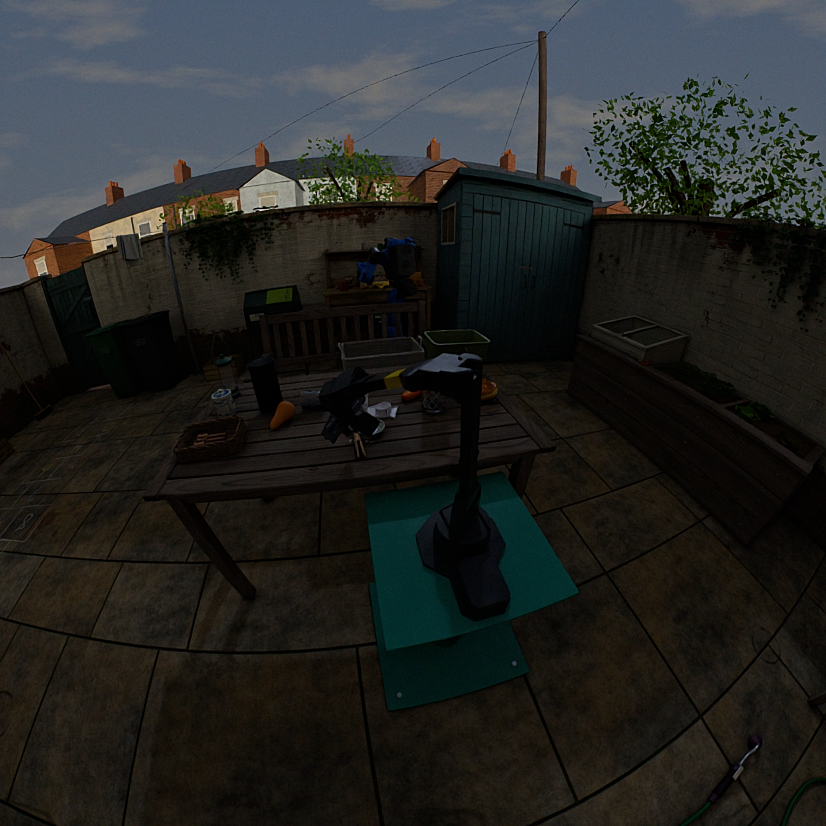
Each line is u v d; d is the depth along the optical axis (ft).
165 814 0.962
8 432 6.282
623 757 1.628
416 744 2.081
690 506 4.679
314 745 1.995
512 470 3.276
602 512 4.869
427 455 2.766
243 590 3.333
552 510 5.046
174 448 2.500
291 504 5.184
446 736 2.151
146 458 6.073
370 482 2.795
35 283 6.826
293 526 4.741
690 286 6.034
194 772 1.443
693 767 1.257
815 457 2.845
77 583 2.930
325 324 11.862
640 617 3.056
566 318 10.983
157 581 3.416
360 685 2.660
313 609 3.481
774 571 2.943
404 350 7.171
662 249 6.607
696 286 5.844
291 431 3.101
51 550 3.254
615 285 8.844
